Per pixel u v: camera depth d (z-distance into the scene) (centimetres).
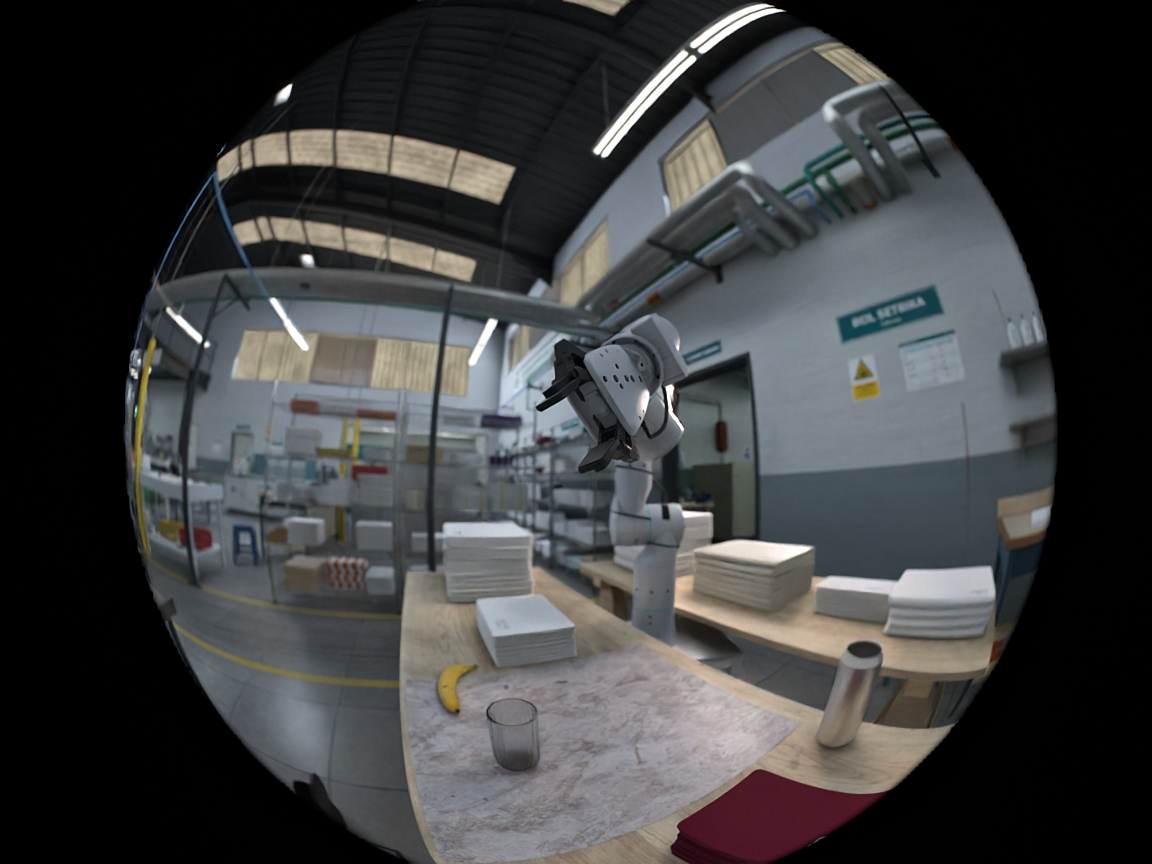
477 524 129.1
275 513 523.0
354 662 141.4
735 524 502.8
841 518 178.1
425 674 52.0
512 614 73.1
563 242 645.8
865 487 165.5
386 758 73.6
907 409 142.7
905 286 136.5
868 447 166.1
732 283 271.9
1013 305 60.7
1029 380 58.0
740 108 240.0
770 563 87.6
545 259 699.9
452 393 1015.4
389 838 26.0
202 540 163.8
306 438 234.6
